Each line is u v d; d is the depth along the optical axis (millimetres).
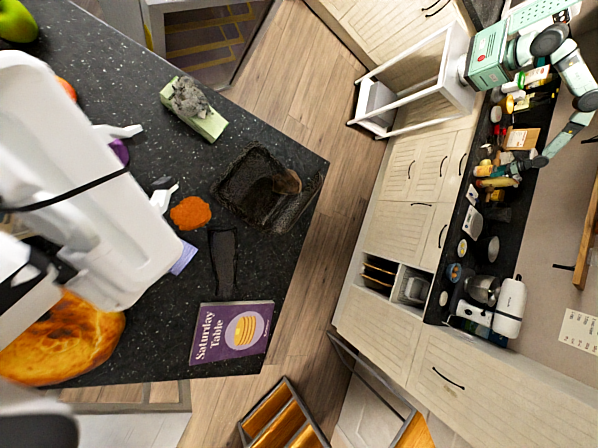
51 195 151
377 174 2325
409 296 1703
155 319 607
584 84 1067
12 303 122
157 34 689
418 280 1827
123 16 821
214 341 674
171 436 688
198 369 682
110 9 921
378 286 2256
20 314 128
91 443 584
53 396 579
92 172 176
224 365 725
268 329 770
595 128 1526
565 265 1438
